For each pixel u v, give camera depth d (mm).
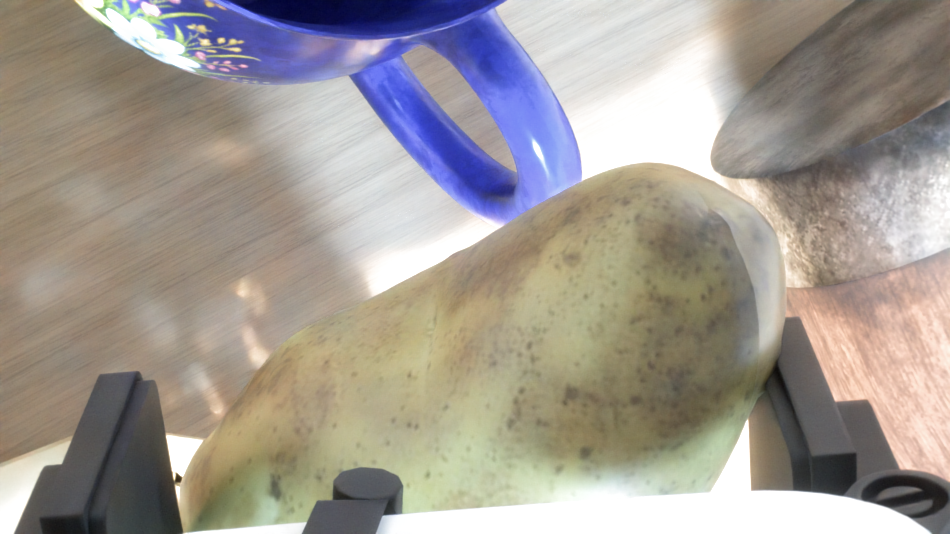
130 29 314
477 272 231
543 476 215
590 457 213
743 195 358
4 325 377
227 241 391
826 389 216
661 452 213
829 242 341
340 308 399
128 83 384
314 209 397
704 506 171
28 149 378
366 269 401
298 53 305
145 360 386
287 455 237
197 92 388
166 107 386
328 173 398
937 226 325
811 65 394
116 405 229
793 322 233
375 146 401
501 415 217
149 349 386
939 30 356
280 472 237
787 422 212
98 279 383
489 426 218
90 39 381
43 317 379
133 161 384
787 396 217
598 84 417
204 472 249
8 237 377
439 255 406
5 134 376
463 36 305
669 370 212
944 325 331
